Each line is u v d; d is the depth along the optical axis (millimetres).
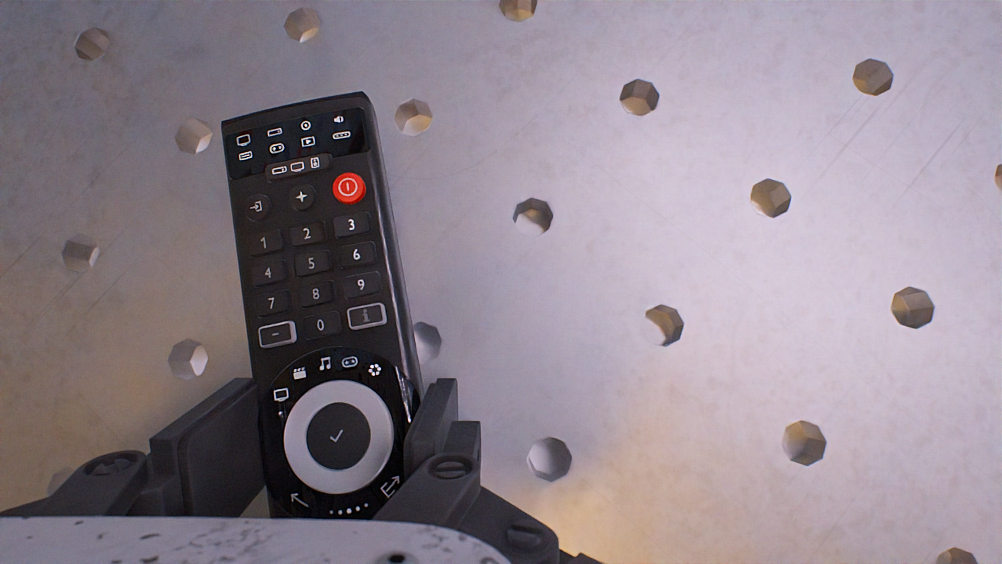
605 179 179
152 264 182
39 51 196
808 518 161
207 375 176
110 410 176
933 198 173
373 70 189
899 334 167
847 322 168
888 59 180
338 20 192
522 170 181
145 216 185
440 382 152
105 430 175
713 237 174
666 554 161
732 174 177
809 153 177
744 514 162
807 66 181
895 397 165
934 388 164
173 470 122
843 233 172
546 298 174
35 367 179
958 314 167
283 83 189
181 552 75
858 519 160
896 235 172
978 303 167
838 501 161
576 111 183
